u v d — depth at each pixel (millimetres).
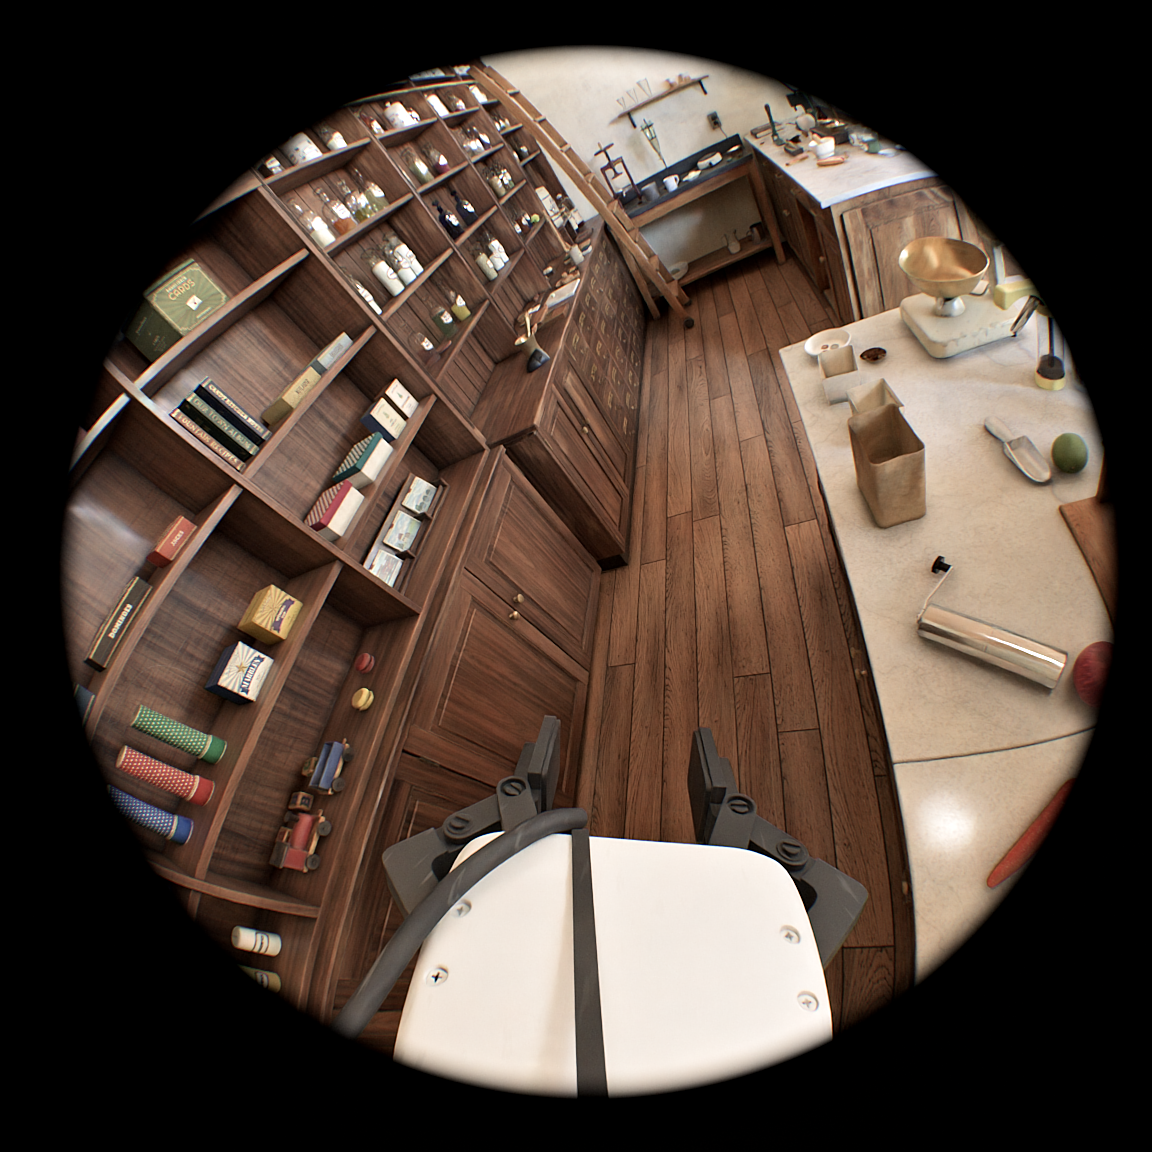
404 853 139
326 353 1223
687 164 3208
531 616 1632
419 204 1741
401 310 1791
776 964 93
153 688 852
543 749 180
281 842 875
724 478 2298
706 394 2811
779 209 3038
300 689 1149
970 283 734
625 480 2447
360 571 1121
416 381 1489
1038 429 671
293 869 928
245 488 910
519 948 96
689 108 2897
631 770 1657
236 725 875
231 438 959
